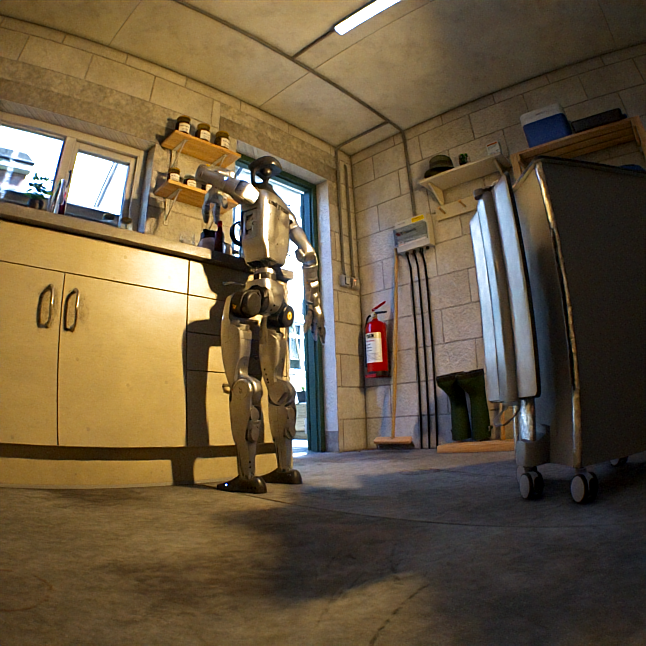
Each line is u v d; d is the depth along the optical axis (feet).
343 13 6.885
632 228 3.294
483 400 8.058
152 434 4.885
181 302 5.491
